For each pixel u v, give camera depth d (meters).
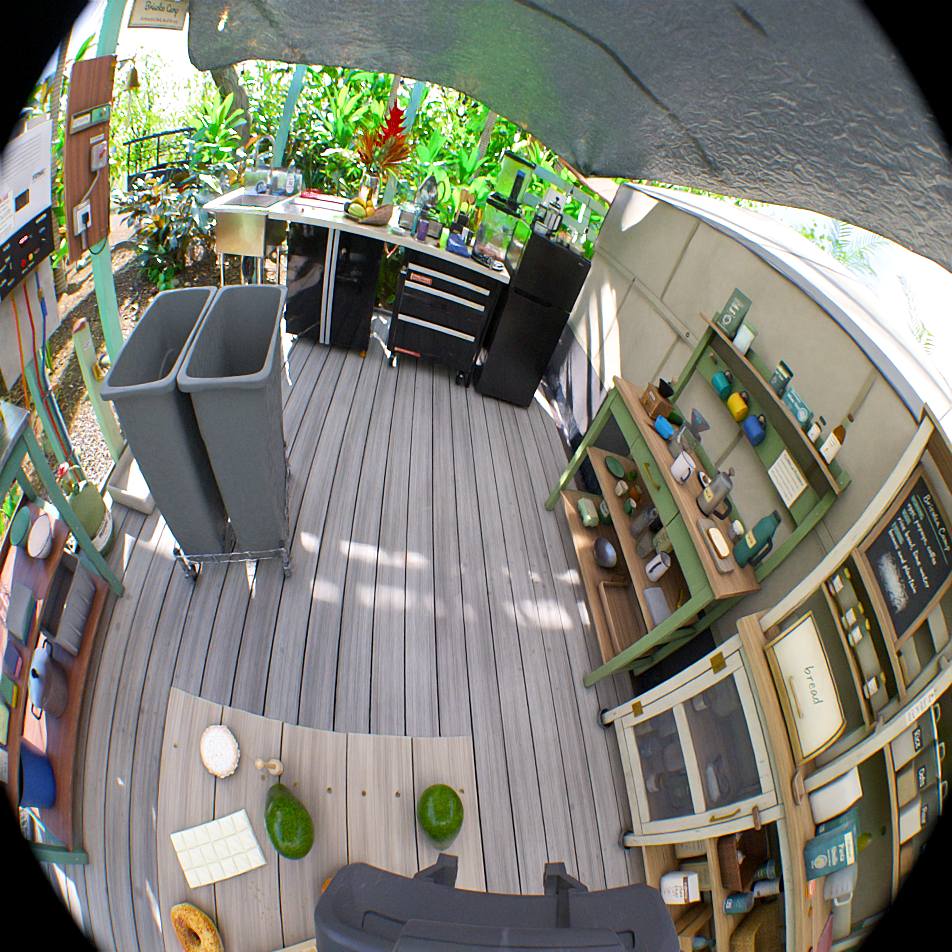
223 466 0.774
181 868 0.153
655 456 1.242
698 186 1.453
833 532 0.713
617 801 1.110
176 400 0.598
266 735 0.353
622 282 2.241
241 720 0.346
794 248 1.421
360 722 1.030
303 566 1.296
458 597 1.518
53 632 0.377
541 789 1.084
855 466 0.635
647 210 1.926
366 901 0.097
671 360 1.724
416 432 2.082
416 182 2.874
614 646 1.409
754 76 0.456
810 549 0.817
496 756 1.127
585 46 0.918
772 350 1.049
